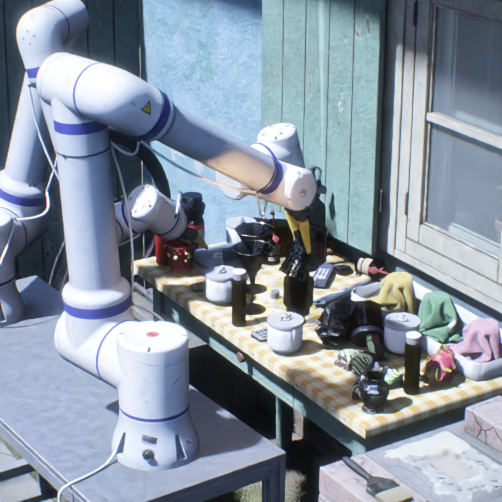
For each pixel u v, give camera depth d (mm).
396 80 3708
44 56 3408
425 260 3758
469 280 3604
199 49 4706
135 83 2728
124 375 2919
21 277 4672
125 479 2915
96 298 2979
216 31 4580
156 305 4075
